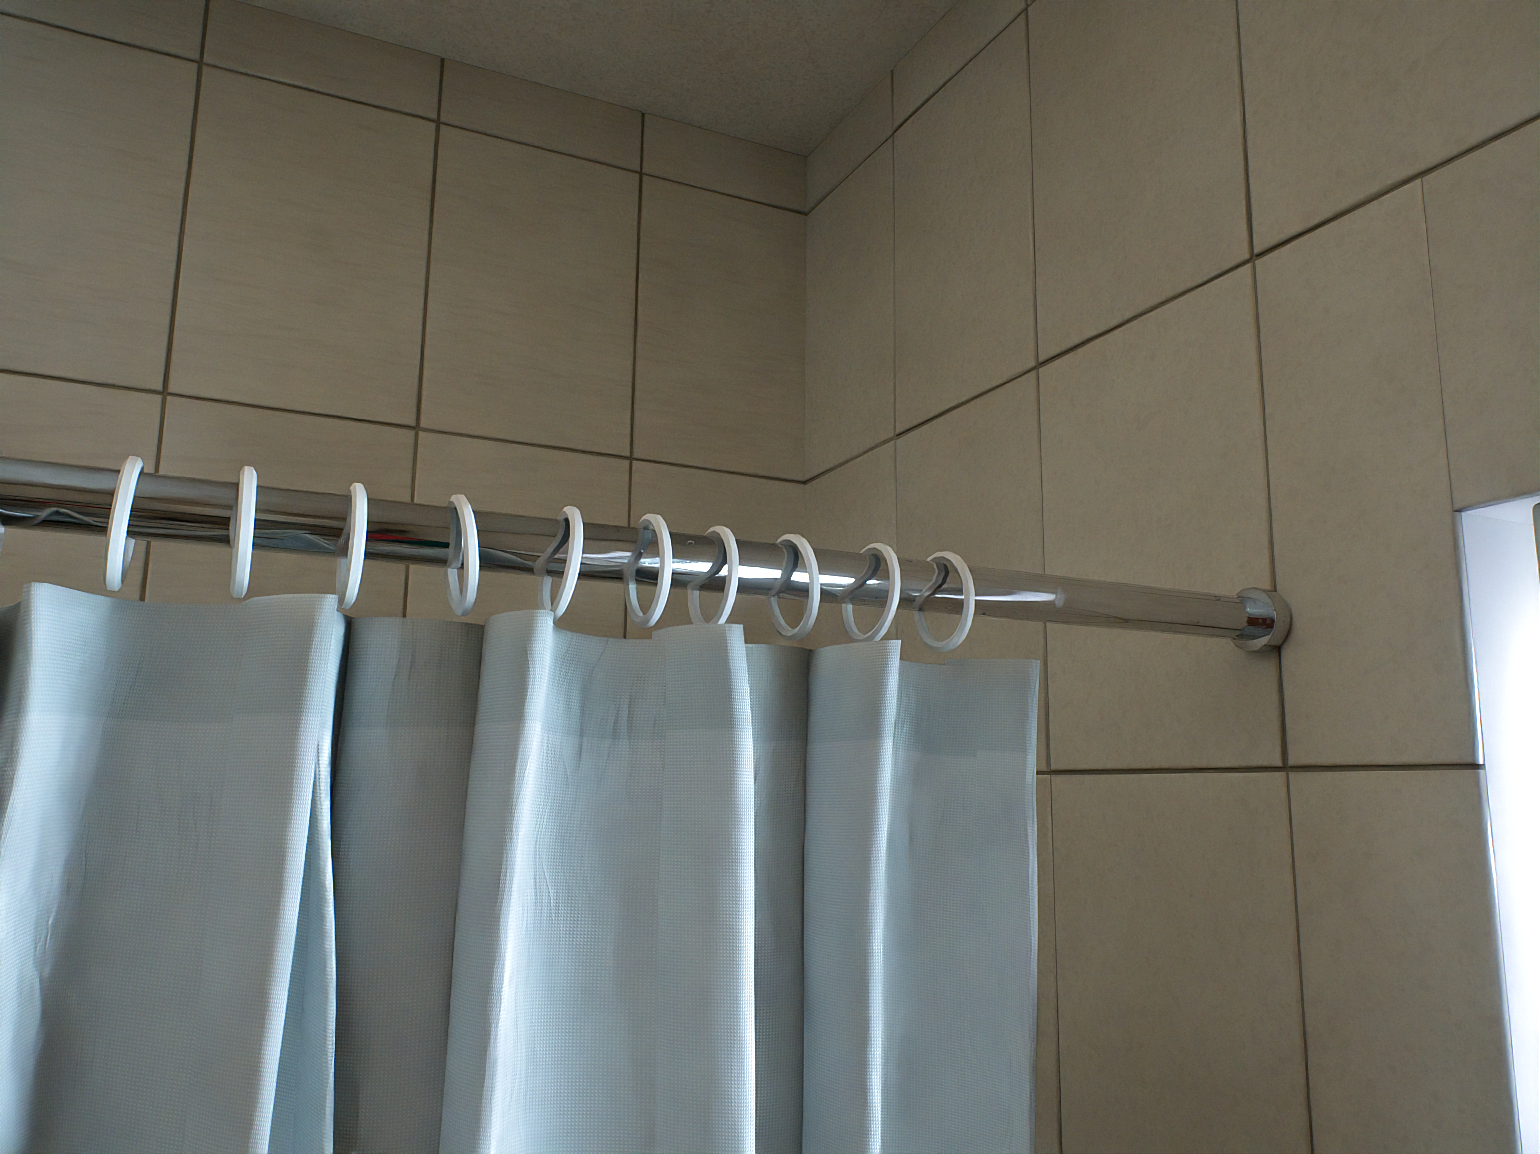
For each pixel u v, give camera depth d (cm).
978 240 96.6
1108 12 84.1
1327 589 63.2
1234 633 64.5
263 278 101.3
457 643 46.6
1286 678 65.1
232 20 103.6
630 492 113.4
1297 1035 62.5
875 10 104.4
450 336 107.7
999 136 95.2
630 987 45.9
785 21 106.0
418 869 44.5
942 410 99.2
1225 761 68.5
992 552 91.0
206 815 40.6
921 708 55.7
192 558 95.4
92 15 98.6
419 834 44.6
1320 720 62.9
